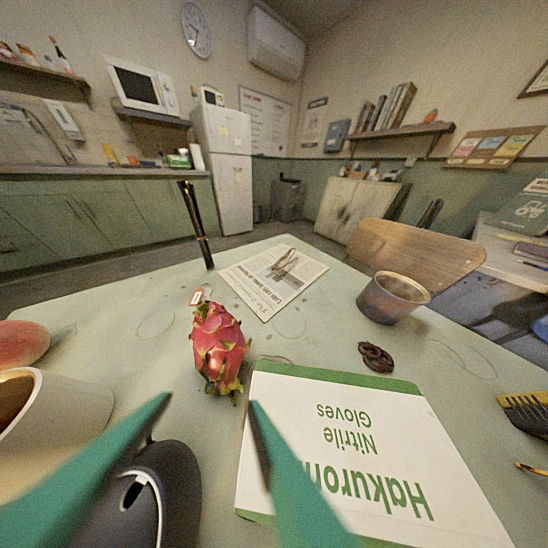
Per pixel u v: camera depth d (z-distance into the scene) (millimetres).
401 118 1415
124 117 1271
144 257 1644
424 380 202
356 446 115
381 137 1541
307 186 2652
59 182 1062
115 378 188
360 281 375
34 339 186
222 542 110
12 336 172
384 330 262
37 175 995
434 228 1531
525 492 133
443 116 1257
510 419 170
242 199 1961
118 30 1135
